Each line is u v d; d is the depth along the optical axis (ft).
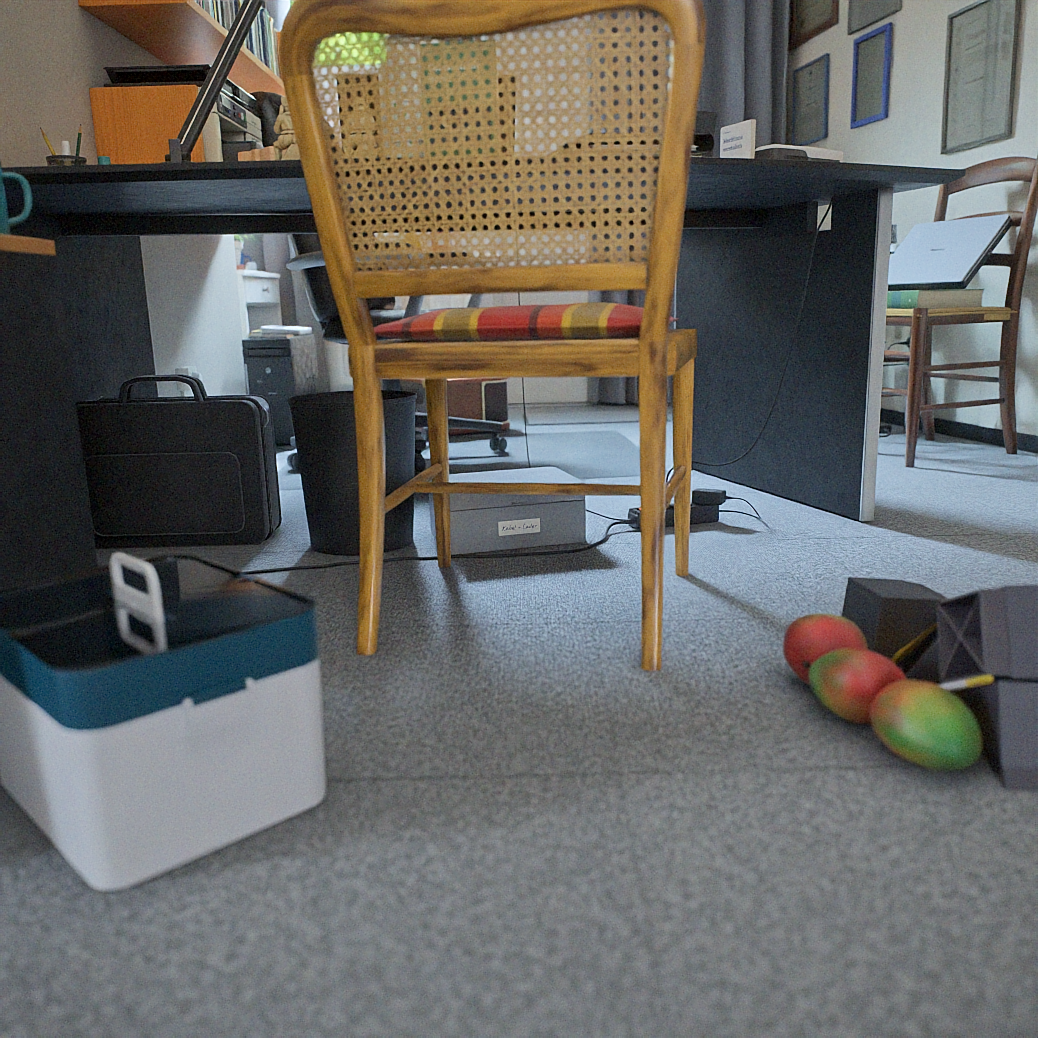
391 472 6.373
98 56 7.994
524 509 6.453
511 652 4.574
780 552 6.227
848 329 6.878
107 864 2.742
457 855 2.900
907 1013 2.216
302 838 3.016
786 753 3.490
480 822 3.081
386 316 9.567
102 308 7.354
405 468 6.480
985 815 3.042
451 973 2.389
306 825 3.092
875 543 6.387
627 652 4.533
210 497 6.679
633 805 3.160
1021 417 9.923
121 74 8.019
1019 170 9.326
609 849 2.910
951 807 3.095
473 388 12.085
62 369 4.213
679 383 5.465
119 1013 2.283
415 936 2.533
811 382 7.352
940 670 3.644
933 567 5.795
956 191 10.038
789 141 14.262
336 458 6.233
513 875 2.791
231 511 6.708
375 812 3.160
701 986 2.321
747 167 5.486
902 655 3.981
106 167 5.049
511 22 3.692
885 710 3.335
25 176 5.077
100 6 7.673
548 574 5.867
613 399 14.826
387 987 2.346
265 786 3.046
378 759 3.529
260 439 6.714
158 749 2.764
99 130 7.866
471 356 4.353
